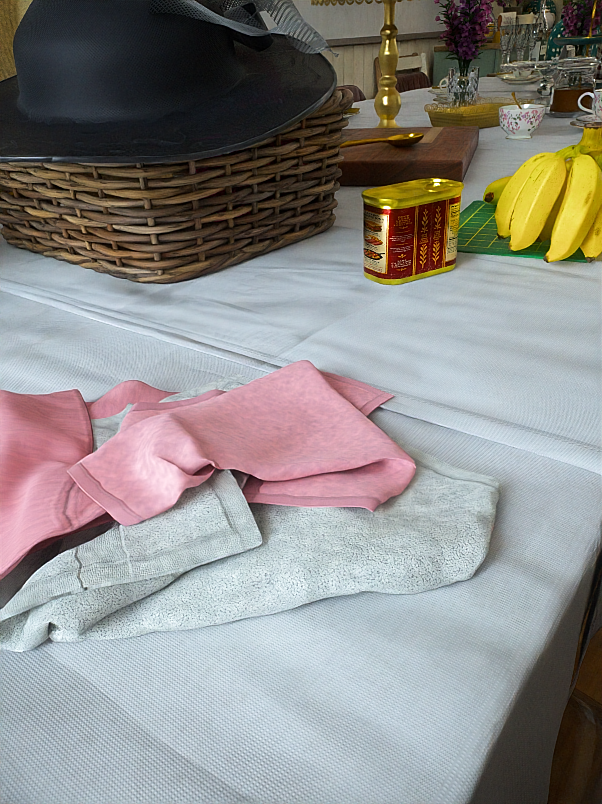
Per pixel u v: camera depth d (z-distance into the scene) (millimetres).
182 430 318
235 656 259
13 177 732
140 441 332
